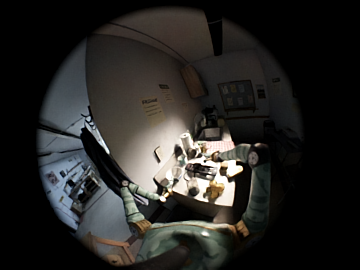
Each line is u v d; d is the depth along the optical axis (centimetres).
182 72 102.1
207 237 5.1
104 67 18.6
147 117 54.6
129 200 21.6
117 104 35.3
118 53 20.5
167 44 48.8
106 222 56.9
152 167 57.1
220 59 76.8
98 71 16.5
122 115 39.1
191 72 94.2
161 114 66.5
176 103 87.2
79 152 327.1
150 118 56.9
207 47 53.0
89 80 14.3
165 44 48.1
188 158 77.9
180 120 92.2
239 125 150.9
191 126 118.0
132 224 12.3
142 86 48.8
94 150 27.0
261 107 76.5
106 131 31.4
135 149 46.7
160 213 92.8
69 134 75.4
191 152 72.0
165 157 69.3
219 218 51.1
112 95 31.3
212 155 36.4
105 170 31.6
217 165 52.8
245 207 39.4
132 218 14.3
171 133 77.3
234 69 74.1
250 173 78.1
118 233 40.8
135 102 45.7
